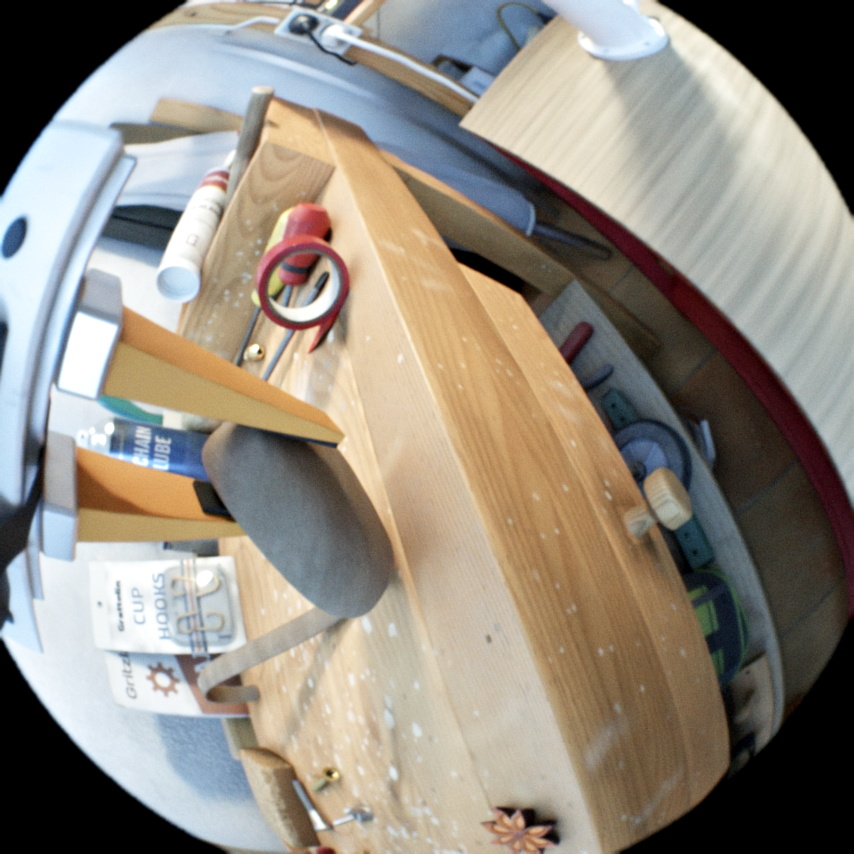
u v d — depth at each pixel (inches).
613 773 3.92
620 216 11.08
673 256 9.64
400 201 14.03
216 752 14.31
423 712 6.05
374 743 6.84
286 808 8.25
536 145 14.13
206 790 11.93
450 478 6.60
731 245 8.19
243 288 16.20
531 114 14.52
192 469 15.68
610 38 9.89
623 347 23.71
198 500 4.28
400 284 9.35
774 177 6.63
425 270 10.78
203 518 4.10
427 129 38.38
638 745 4.50
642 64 9.93
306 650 9.40
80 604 14.82
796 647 18.85
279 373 13.30
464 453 6.75
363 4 16.09
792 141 5.32
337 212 12.25
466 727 5.31
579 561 6.71
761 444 27.60
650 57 9.53
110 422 13.84
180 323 20.15
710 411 32.11
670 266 10.98
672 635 7.09
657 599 7.60
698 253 9.02
